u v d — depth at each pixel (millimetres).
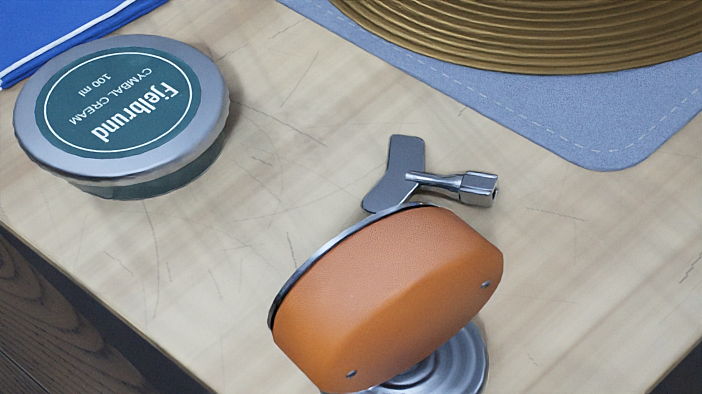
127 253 404
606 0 440
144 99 407
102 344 1251
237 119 439
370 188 410
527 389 354
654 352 357
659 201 393
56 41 461
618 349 359
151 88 410
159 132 396
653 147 403
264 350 373
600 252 382
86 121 403
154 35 428
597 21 436
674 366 370
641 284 373
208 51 464
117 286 395
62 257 406
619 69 424
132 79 414
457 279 272
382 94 438
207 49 464
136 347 590
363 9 459
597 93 422
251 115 439
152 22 478
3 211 422
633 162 400
